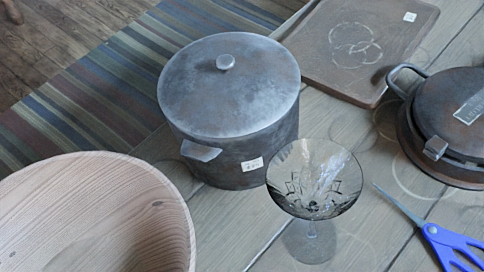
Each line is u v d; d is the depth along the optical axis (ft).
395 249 2.101
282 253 2.130
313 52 2.823
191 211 2.294
